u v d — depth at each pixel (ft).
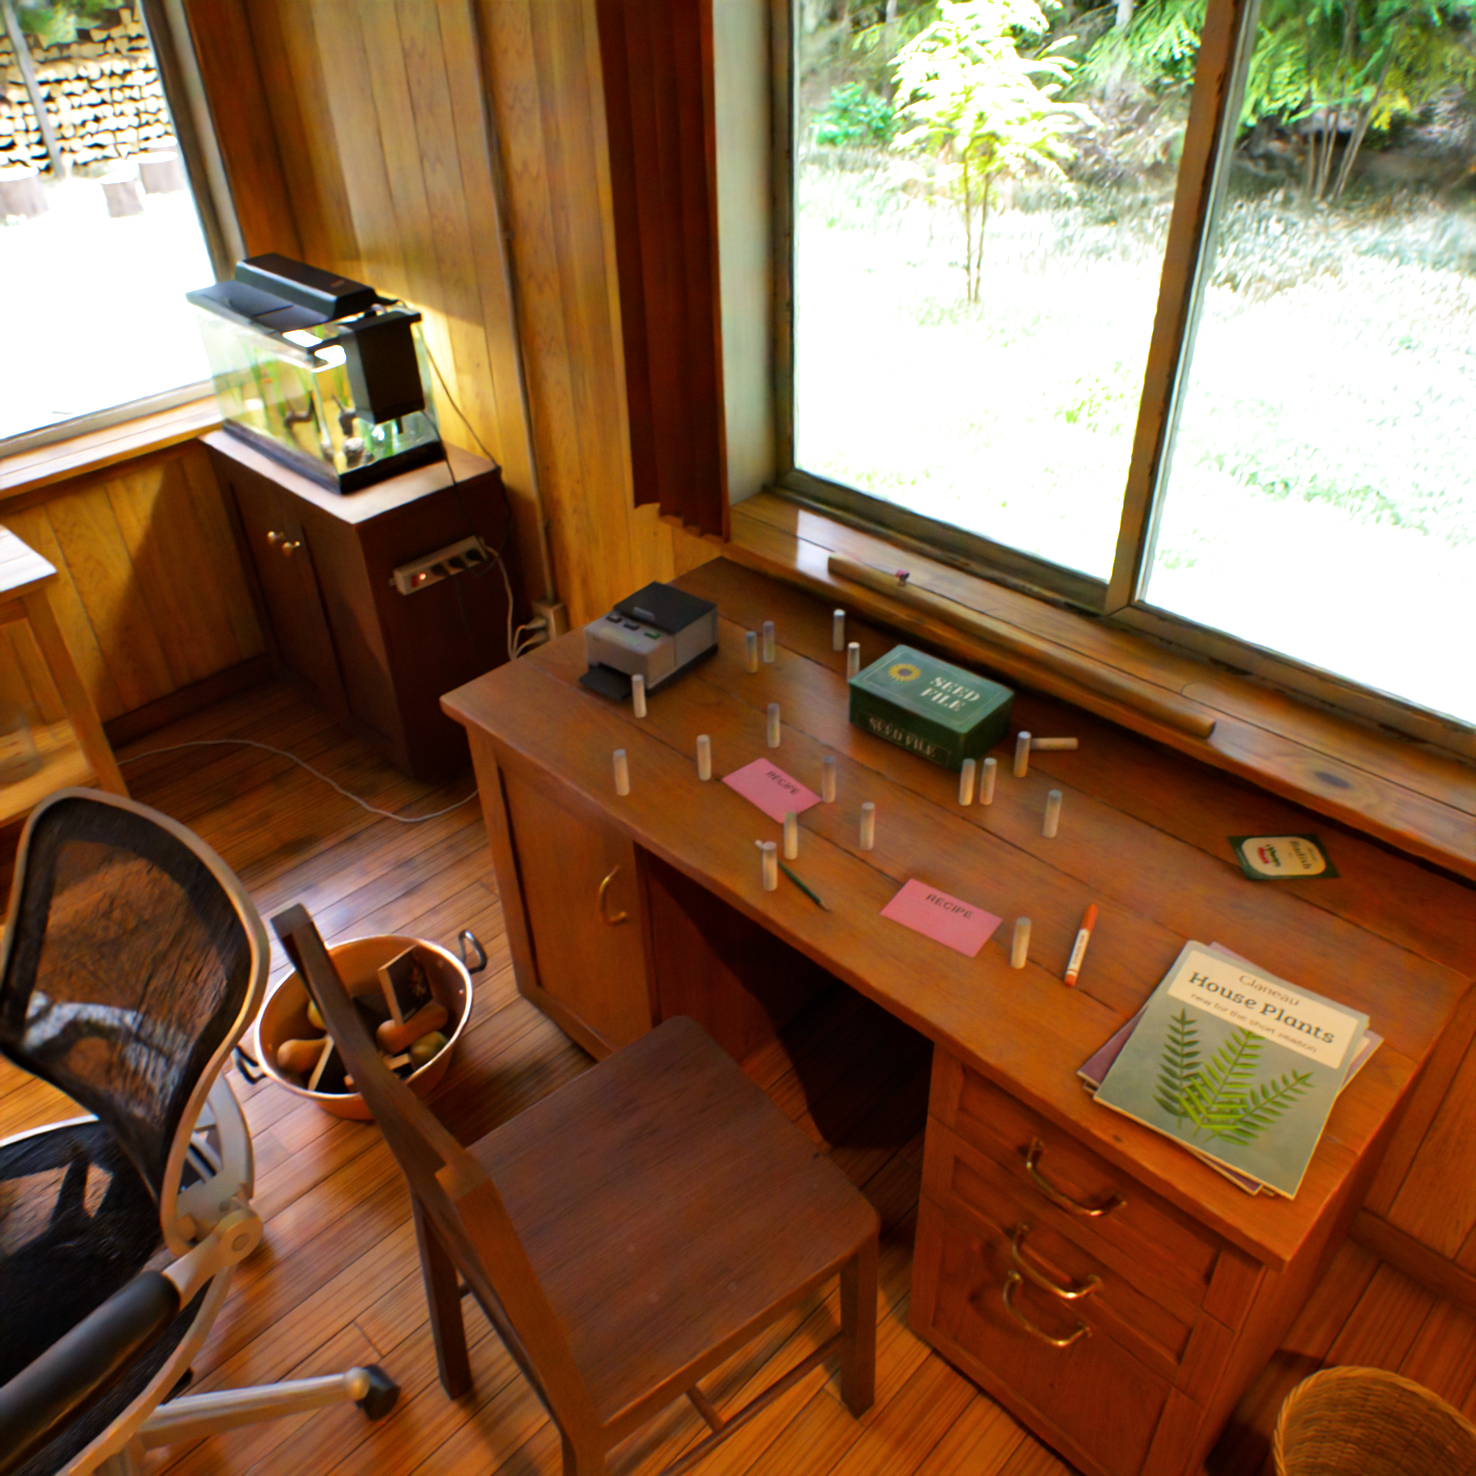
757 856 5.243
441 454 8.879
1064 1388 5.157
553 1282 4.715
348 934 8.346
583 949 6.674
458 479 8.573
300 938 3.974
